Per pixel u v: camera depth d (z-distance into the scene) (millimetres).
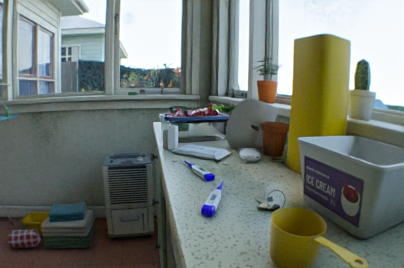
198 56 1790
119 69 1787
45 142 1676
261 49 1122
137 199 1570
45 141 1675
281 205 379
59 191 1769
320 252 255
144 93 1754
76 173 1774
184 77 1891
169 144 719
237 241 286
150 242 1597
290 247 222
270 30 1091
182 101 1831
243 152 641
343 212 291
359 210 262
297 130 530
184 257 255
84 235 1423
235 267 240
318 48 446
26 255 1293
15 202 1698
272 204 367
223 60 1658
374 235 275
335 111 462
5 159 1620
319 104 460
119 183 1514
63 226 1397
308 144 346
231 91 1638
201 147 695
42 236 1412
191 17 1737
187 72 1814
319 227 248
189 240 287
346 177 280
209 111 839
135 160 1589
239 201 395
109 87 1714
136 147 1840
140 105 1770
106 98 1680
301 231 270
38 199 1740
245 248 272
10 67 1547
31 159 1672
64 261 1309
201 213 348
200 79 1845
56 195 1769
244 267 239
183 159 626
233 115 737
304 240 214
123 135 1801
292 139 549
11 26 1496
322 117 460
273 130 643
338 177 294
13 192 1680
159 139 861
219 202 391
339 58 441
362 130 463
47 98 1582
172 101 1815
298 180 489
